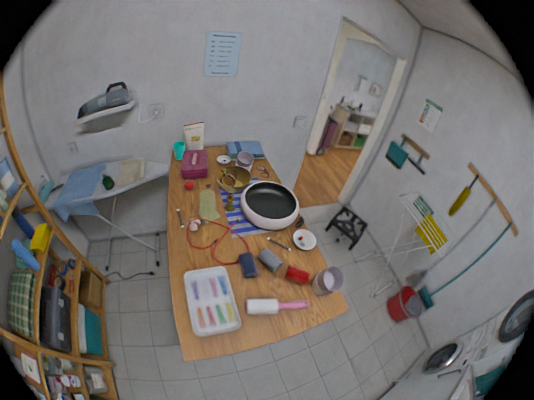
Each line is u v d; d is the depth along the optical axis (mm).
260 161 1222
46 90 393
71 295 686
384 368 1011
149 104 893
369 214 2152
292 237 841
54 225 627
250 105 1140
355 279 1701
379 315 1421
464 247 921
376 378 949
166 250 1621
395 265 1771
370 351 1160
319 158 3269
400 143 1545
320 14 703
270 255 700
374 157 1942
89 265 981
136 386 707
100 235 1456
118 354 844
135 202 1374
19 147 366
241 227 835
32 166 555
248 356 1116
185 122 1079
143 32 541
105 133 877
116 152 1009
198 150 1104
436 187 1219
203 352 460
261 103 1151
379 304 1508
